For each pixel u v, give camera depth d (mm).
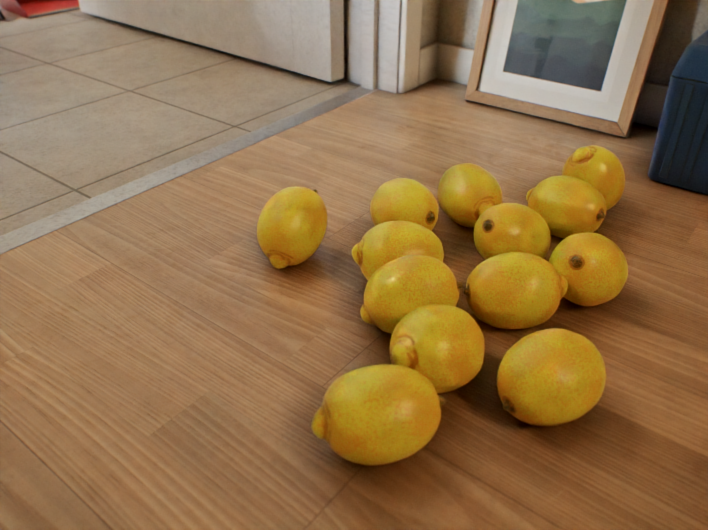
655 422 513
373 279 579
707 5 937
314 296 656
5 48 1461
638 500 452
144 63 1361
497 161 938
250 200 834
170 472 471
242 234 761
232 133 1029
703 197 842
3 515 441
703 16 946
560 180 728
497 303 577
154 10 1519
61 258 716
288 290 665
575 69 1032
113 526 434
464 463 479
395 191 702
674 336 603
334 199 837
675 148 837
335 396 453
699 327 614
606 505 448
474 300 590
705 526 434
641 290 665
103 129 1043
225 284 674
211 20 1391
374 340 598
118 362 572
